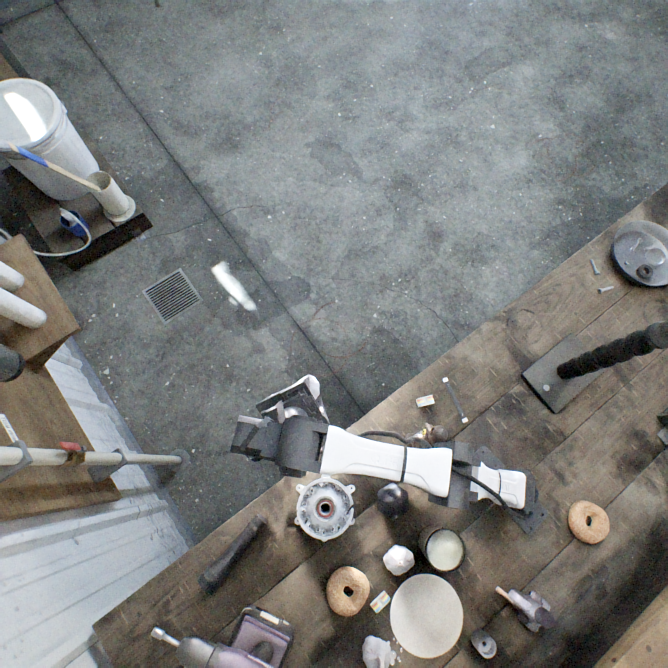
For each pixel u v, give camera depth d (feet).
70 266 6.362
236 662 2.178
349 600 2.868
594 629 2.951
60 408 4.338
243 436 2.069
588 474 3.265
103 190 5.670
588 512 3.120
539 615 2.574
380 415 3.294
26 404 3.806
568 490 3.222
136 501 4.875
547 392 3.388
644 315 3.678
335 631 2.869
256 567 2.946
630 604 2.927
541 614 2.565
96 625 2.793
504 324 3.572
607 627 2.888
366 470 1.945
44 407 4.059
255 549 2.978
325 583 2.947
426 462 1.976
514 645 2.911
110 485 4.256
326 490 2.852
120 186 6.402
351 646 2.849
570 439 3.333
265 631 2.626
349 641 2.856
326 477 3.118
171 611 2.841
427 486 1.956
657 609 1.719
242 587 2.907
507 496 2.527
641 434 3.379
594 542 3.063
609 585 3.055
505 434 3.315
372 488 3.140
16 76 6.471
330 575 2.963
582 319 3.629
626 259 3.807
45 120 5.264
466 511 3.137
